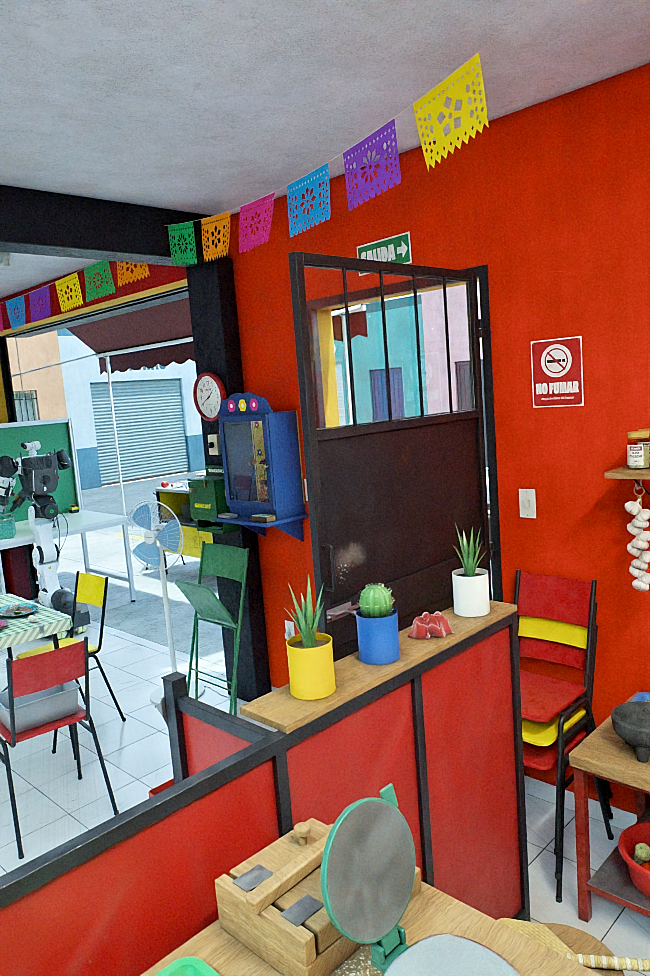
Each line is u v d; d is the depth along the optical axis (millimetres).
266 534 3969
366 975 1097
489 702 1997
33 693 3156
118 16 1773
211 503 3861
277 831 1432
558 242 2579
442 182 2874
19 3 1684
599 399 2558
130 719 4026
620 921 2286
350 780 1586
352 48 2035
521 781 2120
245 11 1796
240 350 3893
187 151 2773
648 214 2355
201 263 3833
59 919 1107
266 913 1123
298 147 2826
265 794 1406
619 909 2336
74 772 3488
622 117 2367
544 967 1086
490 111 2601
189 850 1279
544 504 2768
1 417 6499
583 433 2618
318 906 1128
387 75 2231
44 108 2278
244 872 1224
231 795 1344
